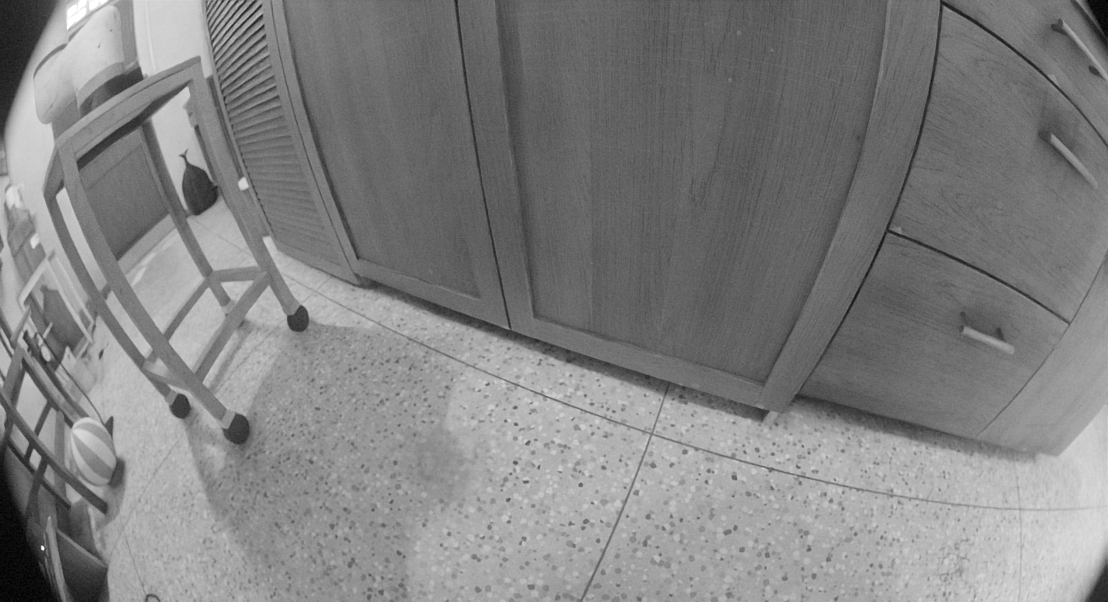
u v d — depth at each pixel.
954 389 0.375
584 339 0.624
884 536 0.382
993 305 0.274
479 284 0.654
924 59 0.171
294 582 0.367
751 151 0.329
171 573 0.269
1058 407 0.219
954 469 0.419
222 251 1.209
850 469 0.491
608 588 0.411
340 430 0.600
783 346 0.461
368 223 0.709
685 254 0.445
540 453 0.578
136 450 0.448
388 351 0.752
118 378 0.617
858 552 0.378
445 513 0.497
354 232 0.760
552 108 0.393
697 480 0.526
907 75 0.192
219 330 0.520
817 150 0.294
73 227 0.682
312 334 0.794
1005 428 0.331
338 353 0.748
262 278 0.644
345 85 0.486
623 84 0.342
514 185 0.481
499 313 0.684
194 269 1.126
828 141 0.282
